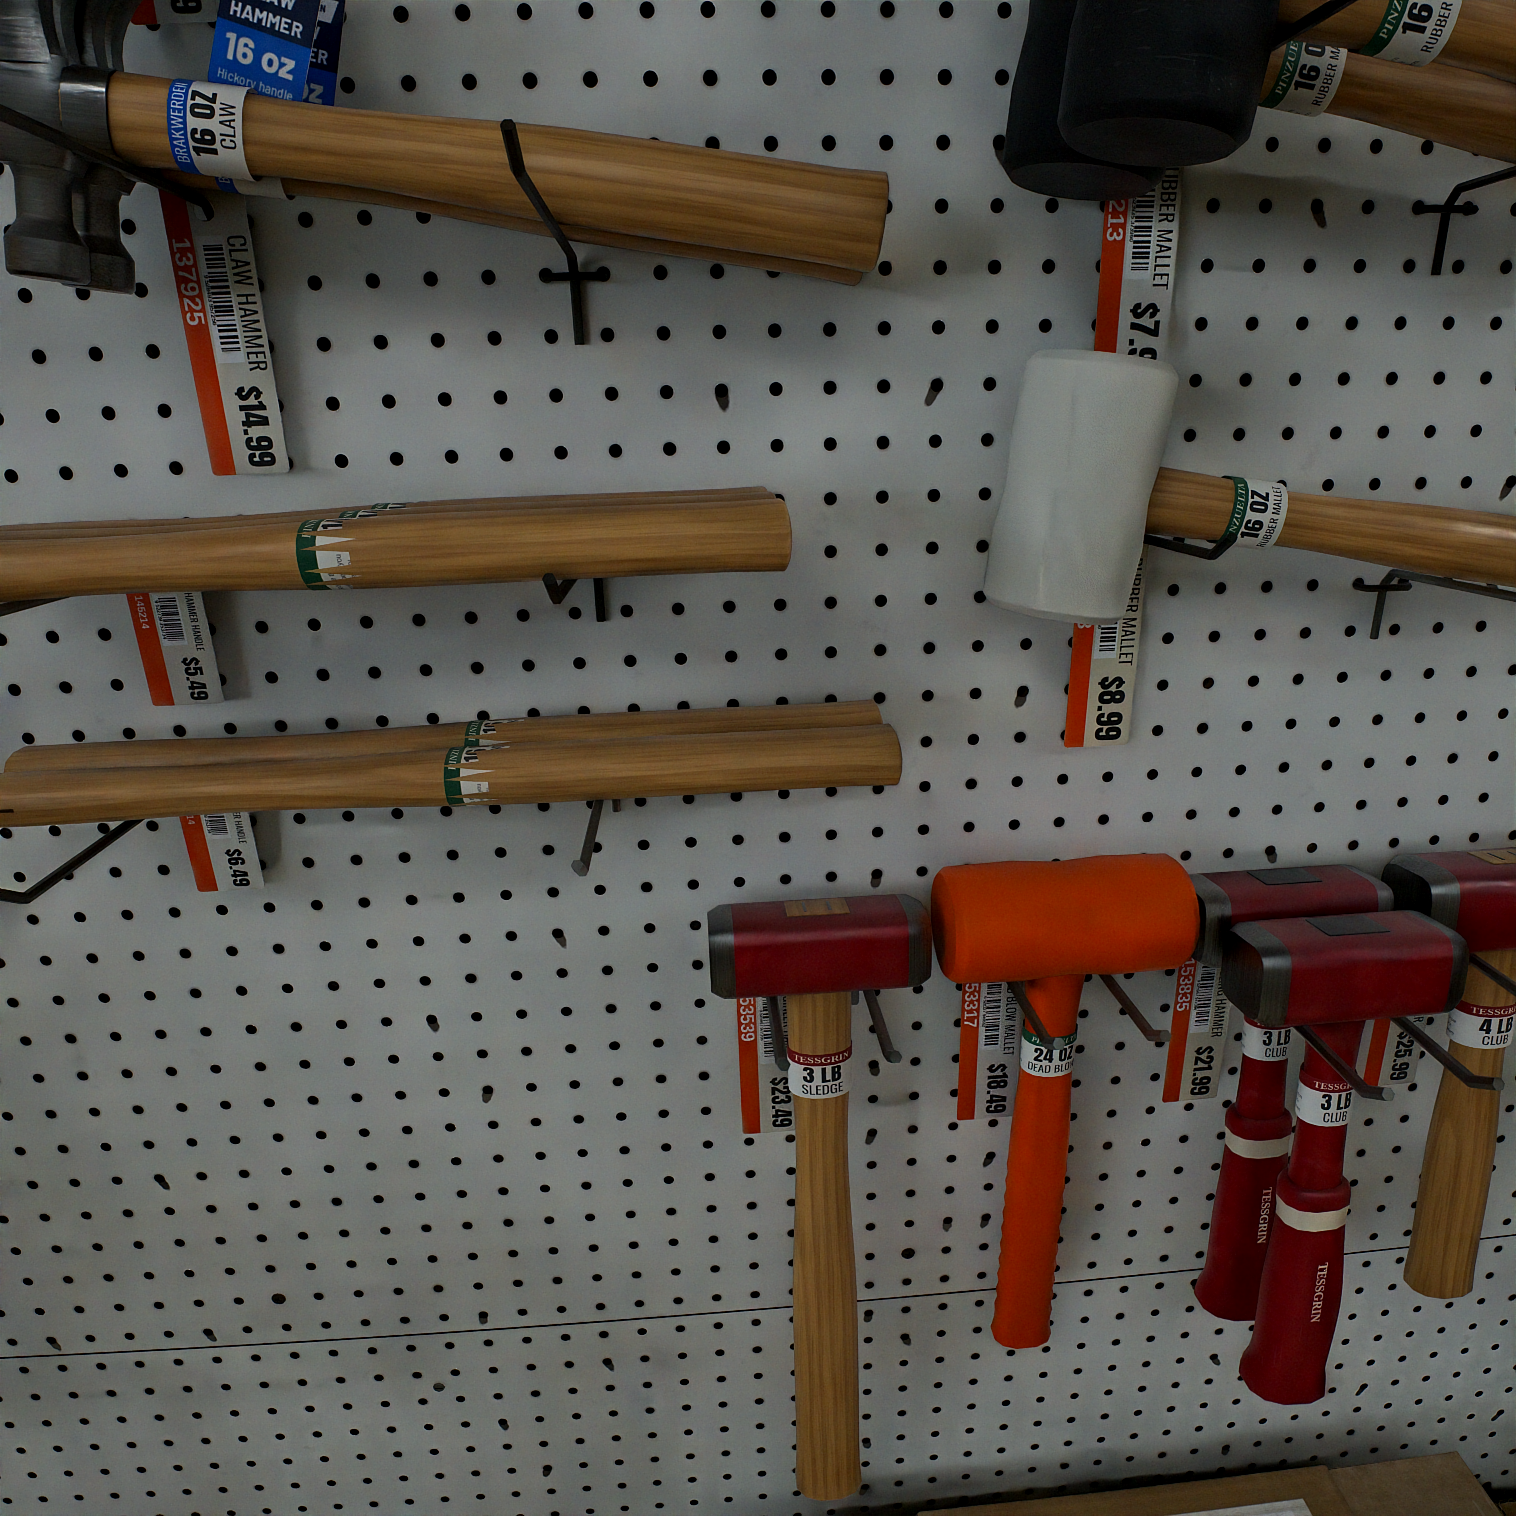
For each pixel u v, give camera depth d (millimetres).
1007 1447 721
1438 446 493
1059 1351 690
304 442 454
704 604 493
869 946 500
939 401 469
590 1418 679
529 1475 694
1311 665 528
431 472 463
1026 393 424
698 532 348
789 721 466
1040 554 424
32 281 423
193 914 529
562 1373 662
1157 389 402
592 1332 651
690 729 463
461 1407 667
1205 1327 694
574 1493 704
